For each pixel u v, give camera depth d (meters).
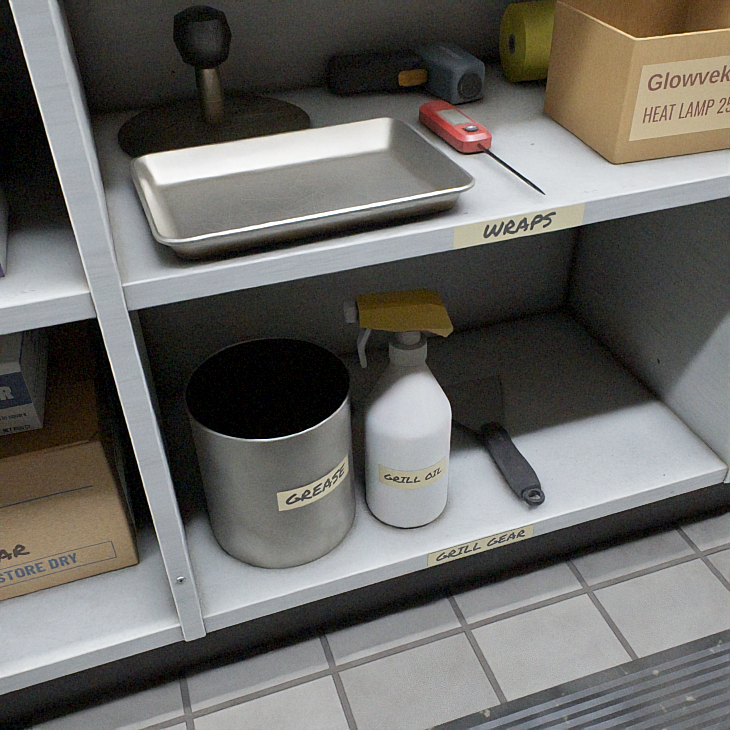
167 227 0.585
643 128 0.651
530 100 0.799
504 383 1.021
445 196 0.586
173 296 0.545
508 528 0.826
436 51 0.811
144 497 0.874
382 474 0.788
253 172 0.669
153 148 0.704
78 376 0.772
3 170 0.686
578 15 0.679
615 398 0.992
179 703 0.824
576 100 0.706
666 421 0.955
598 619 0.893
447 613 0.903
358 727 0.799
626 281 1.002
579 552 0.969
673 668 0.839
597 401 0.988
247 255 0.556
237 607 0.756
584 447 0.922
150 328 0.957
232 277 0.551
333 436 0.727
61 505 0.727
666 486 0.874
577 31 0.685
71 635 0.736
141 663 0.826
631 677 0.831
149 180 0.642
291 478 0.720
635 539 0.983
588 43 0.671
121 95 0.796
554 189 0.630
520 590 0.926
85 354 0.801
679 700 0.811
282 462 0.705
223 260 0.551
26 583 0.766
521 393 1.004
